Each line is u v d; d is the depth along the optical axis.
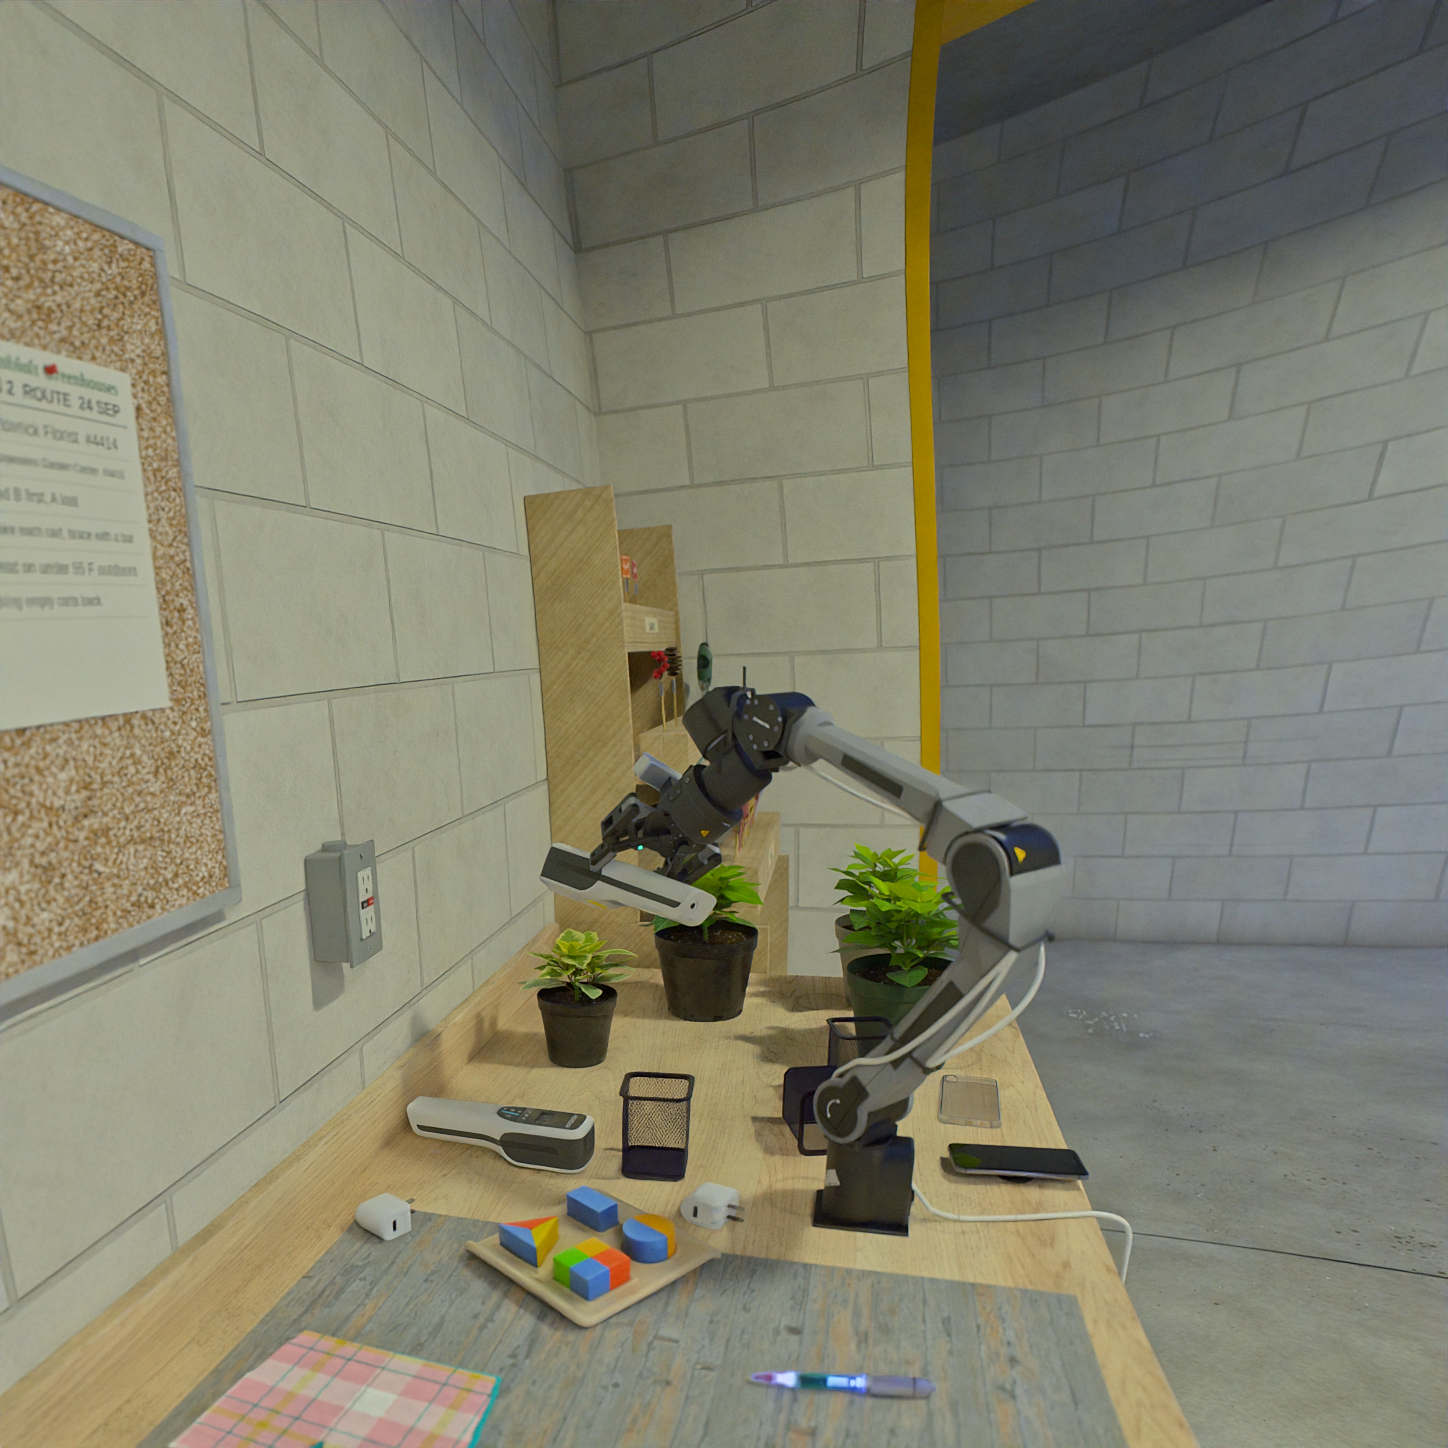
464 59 1.568
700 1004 1.543
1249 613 3.671
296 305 1.079
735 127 1.954
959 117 3.610
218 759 0.944
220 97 0.937
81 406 0.765
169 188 0.873
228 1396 0.843
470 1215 1.099
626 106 2.051
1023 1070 1.204
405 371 1.336
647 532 2.305
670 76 1.988
